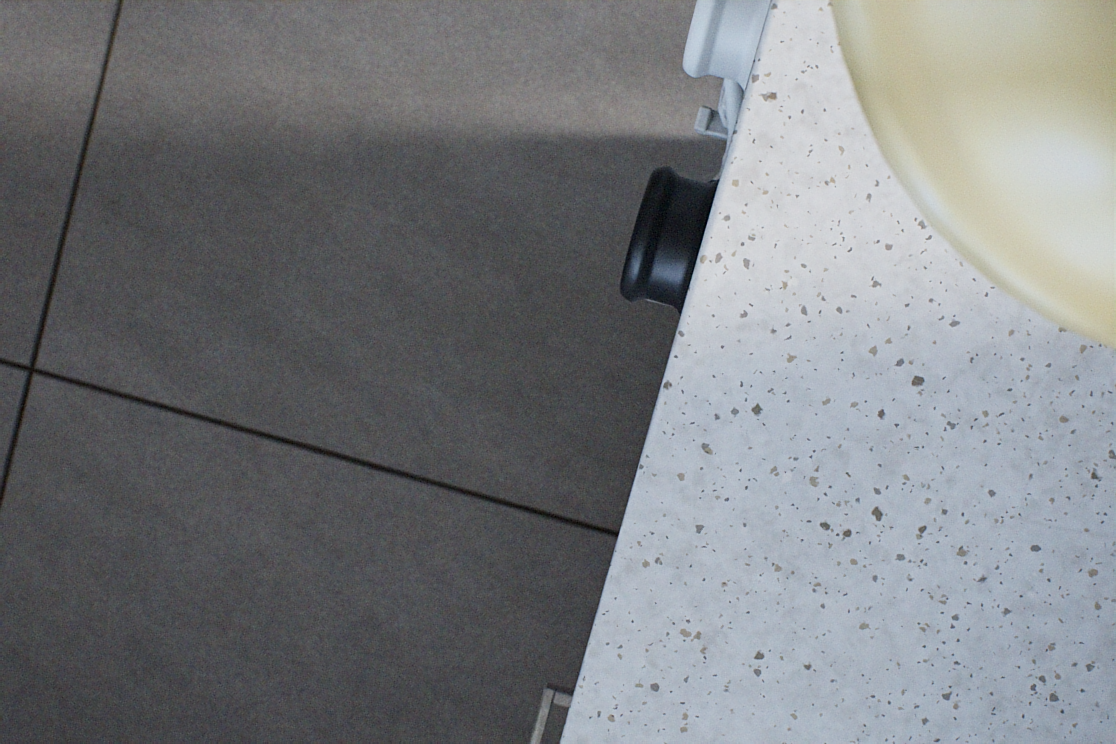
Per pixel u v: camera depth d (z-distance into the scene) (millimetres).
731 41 366
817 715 254
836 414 250
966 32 115
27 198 1171
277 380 1165
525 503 1155
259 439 1169
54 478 1186
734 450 252
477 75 1133
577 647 1160
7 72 1165
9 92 1166
